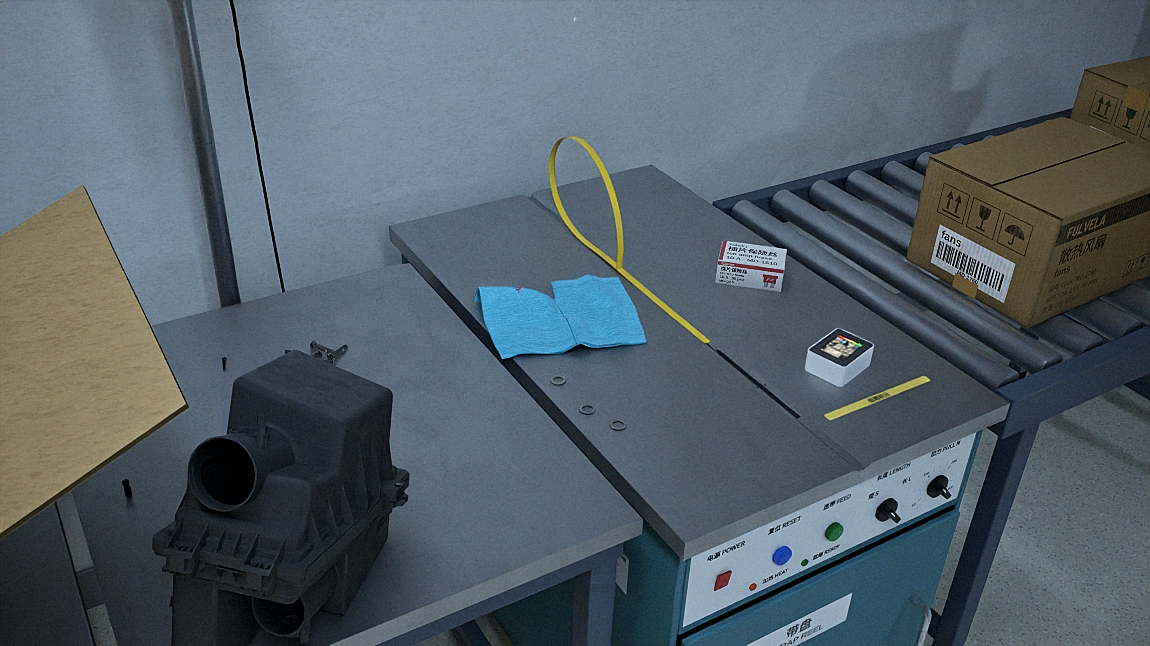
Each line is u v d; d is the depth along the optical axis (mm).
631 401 1522
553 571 1304
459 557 1253
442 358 1592
